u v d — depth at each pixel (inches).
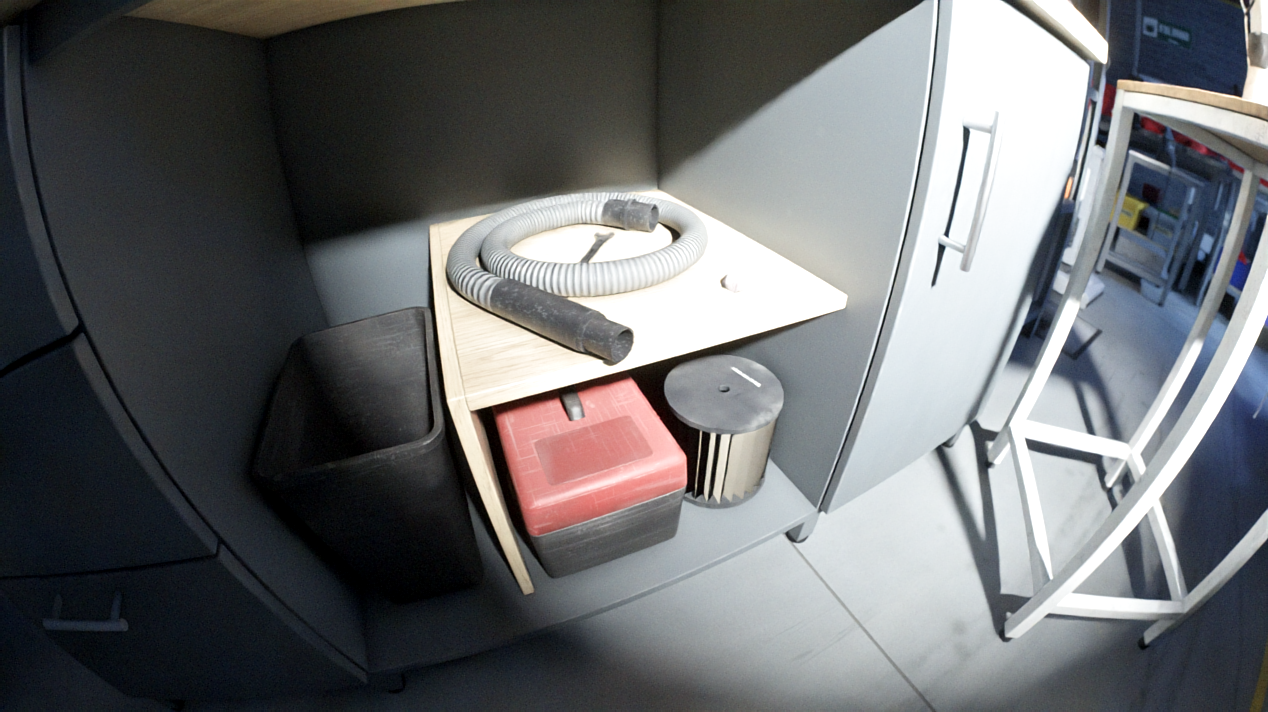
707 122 27.65
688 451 25.30
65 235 4.93
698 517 26.38
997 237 19.91
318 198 25.11
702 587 26.54
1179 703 10.53
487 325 18.35
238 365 14.65
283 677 13.21
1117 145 18.45
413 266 30.55
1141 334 52.36
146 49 7.36
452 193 29.42
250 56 16.70
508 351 16.79
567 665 21.92
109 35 5.15
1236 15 56.41
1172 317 58.18
